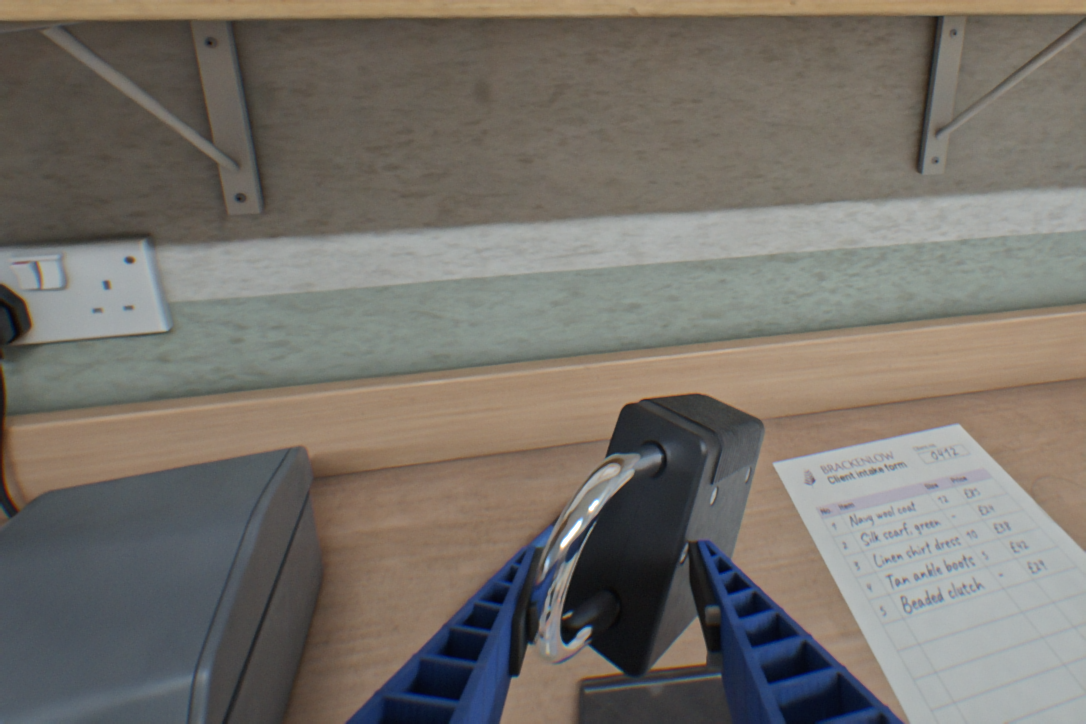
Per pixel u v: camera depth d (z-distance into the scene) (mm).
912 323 606
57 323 459
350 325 511
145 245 457
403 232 498
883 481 521
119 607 293
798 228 564
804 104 531
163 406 485
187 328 487
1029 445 562
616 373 546
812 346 577
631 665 123
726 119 522
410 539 466
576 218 522
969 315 621
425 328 524
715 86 512
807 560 451
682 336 574
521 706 361
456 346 534
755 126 529
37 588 299
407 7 233
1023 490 513
